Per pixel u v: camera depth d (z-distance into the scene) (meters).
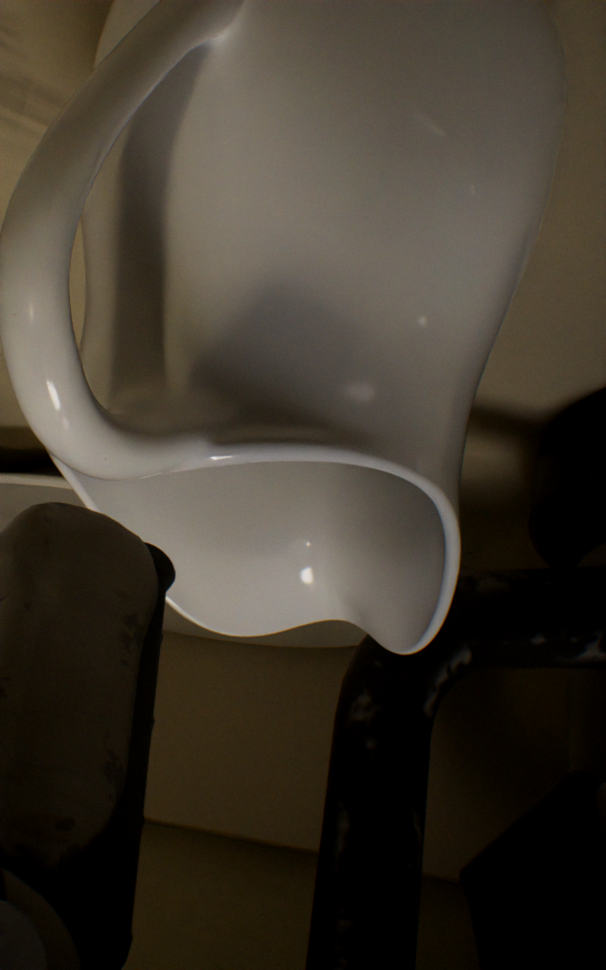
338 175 0.175
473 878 0.118
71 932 0.074
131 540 0.101
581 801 0.111
